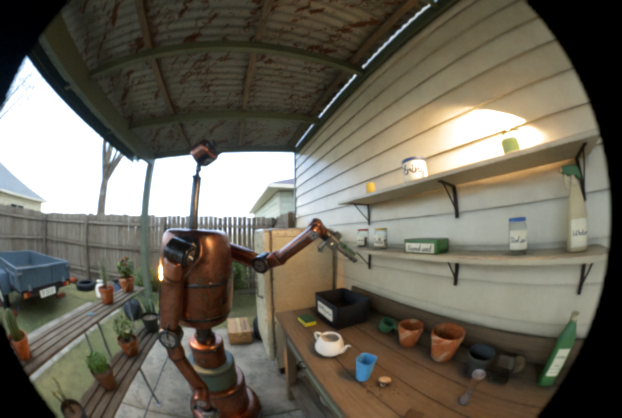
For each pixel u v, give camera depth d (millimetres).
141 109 1116
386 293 1008
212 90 1241
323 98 1545
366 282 1191
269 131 2215
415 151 821
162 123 1310
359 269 1291
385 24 624
